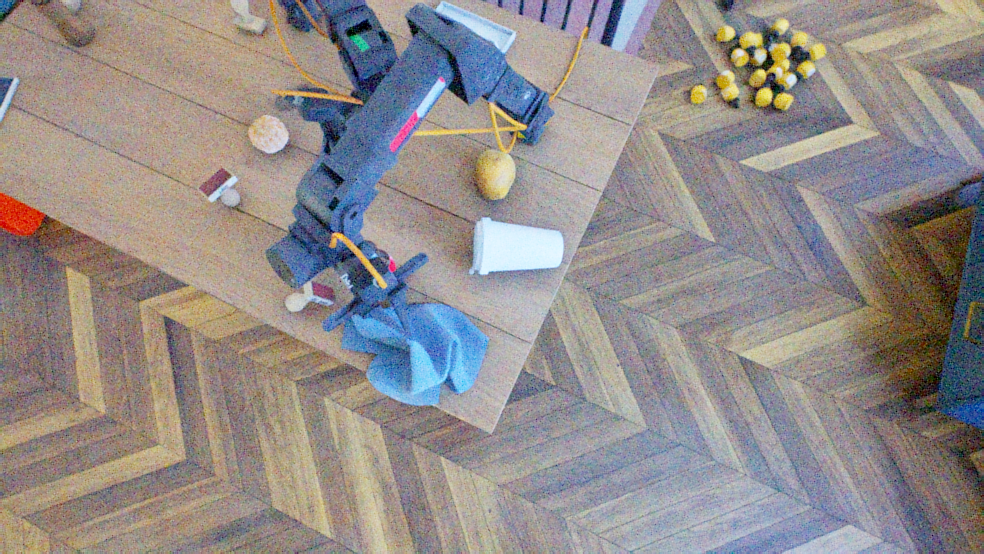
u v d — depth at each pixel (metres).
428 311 0.898
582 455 1.559
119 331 1.692
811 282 1.727
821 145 1.890
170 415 1.605
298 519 1.509
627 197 1.830
